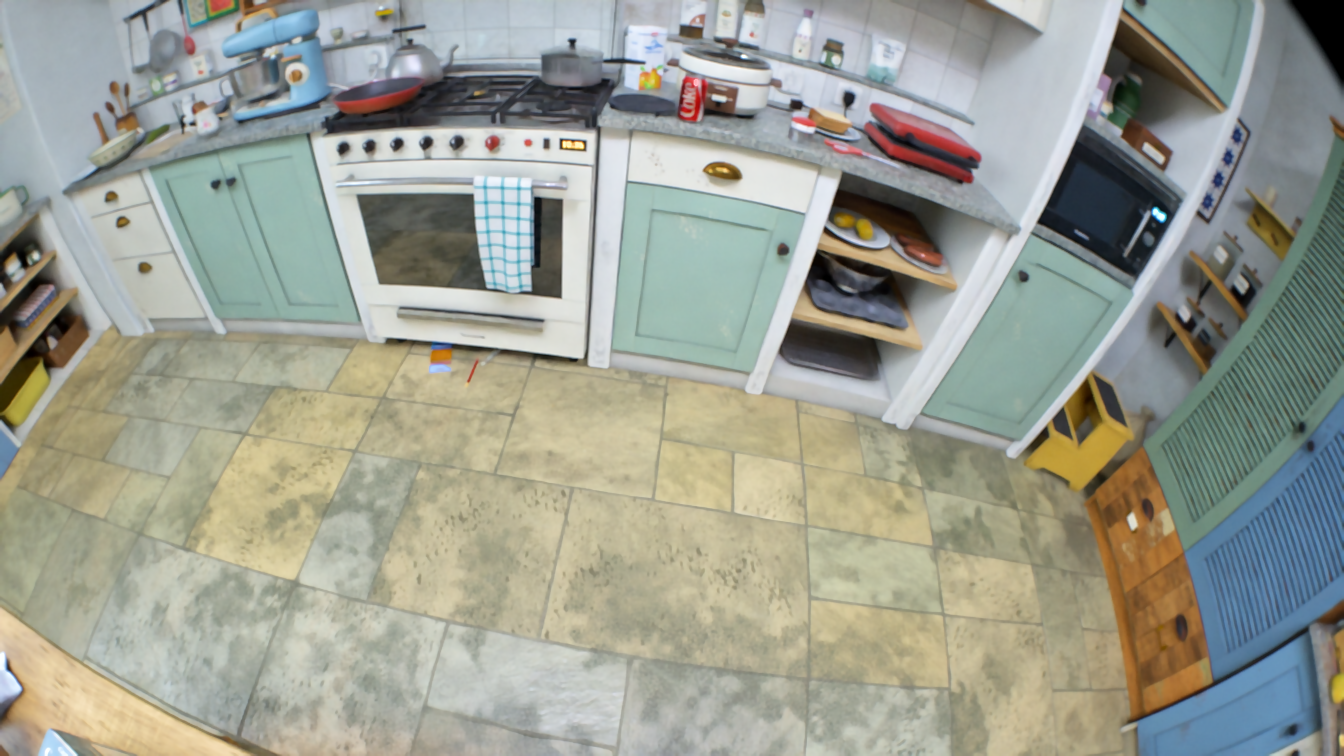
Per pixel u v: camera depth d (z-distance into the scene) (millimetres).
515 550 1436
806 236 1246
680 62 1057
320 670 1225
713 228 1296
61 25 761
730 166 1120
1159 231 768
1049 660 1234
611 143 1143
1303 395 428
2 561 1290
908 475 1619
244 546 1408
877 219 1385
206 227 1469
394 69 1190
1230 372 758
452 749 1142
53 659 456
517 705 1208
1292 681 367
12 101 806
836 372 1720
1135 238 809
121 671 1152
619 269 1463
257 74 1104
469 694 1218
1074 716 1119
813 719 1188
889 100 1162
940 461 1660
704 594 1378
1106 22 403
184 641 1229
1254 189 537
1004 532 1499
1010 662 1242
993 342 1321
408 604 1339
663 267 1436
